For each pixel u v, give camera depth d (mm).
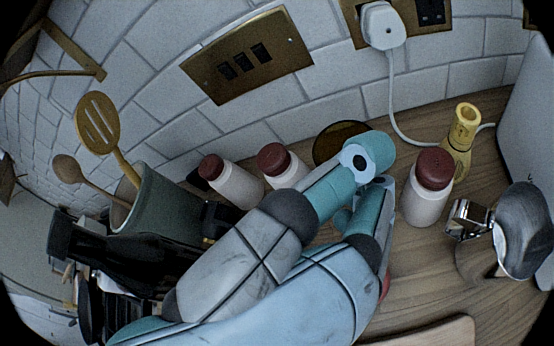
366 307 63
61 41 128
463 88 235
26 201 551
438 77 229
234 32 190
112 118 214
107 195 287
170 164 417
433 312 157
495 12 101
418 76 235
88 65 180
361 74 245
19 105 173
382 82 253
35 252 528
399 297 189
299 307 53
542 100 65
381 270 87
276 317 51
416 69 226
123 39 174
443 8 133
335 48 214
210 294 53
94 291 430
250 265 59
